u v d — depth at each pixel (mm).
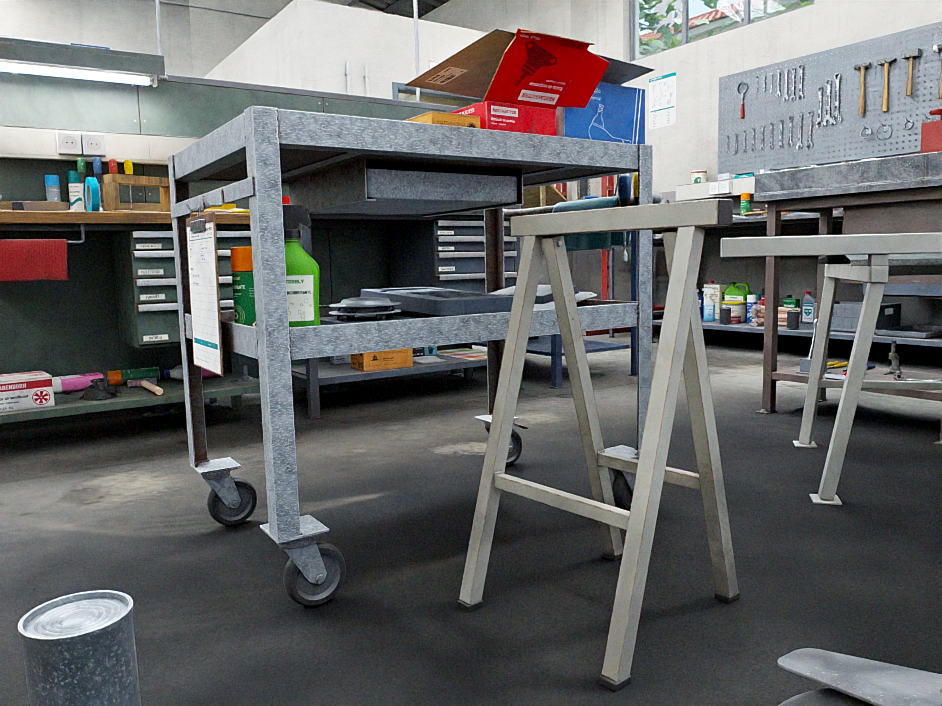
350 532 1798
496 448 1387
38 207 2471
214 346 1465
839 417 1892
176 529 1842
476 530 1391
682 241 1151
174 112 3200
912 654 1182
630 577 1120
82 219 2512
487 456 1402
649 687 1115
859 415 2949
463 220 3480
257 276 1267
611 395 3517
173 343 2794
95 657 604
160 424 3095
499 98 1504
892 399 3253
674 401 1142
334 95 3607
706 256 5879
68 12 7255
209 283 1460
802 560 1564
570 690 1113
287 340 1287
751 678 1131
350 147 1324
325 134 1295
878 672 737
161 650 1255
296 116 1262
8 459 2565
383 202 1644
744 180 5322
